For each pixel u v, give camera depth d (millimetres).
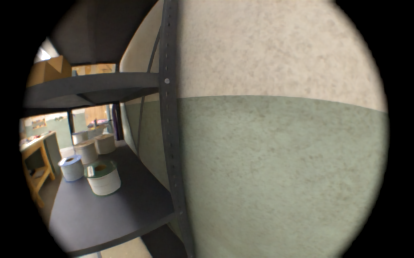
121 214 254
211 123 220
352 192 68
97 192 299
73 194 261
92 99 443
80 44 347
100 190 301
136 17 333
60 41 221
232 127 190
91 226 180
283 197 143
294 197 131
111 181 332
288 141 132
